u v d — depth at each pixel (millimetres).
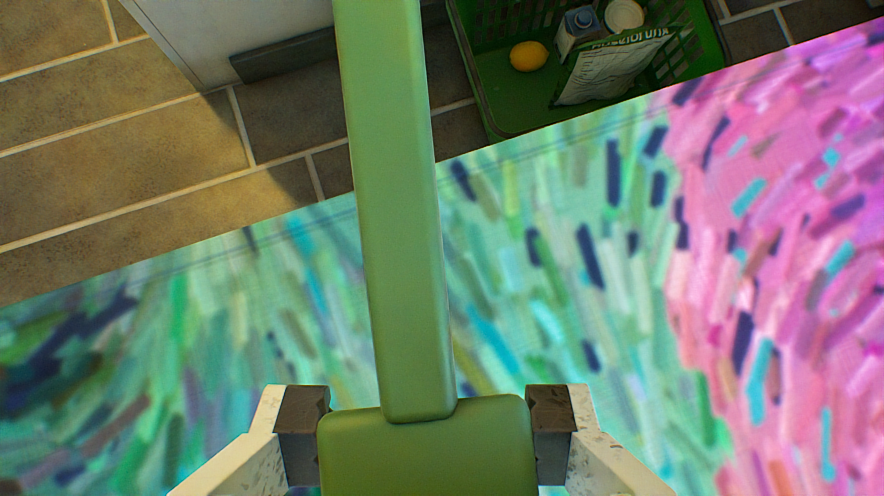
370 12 133
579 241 346
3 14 1276
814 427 335
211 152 1247
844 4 1353
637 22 1206
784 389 338
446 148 1267
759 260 349
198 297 334
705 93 363
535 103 1285
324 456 134
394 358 132
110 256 1207
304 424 140
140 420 323
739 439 333
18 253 1201
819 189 357
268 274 337
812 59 369
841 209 355
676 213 351
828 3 1351
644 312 342
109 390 324
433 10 1235
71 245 1207
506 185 350
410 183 132
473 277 341
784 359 340
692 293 344
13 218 1211
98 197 1224
